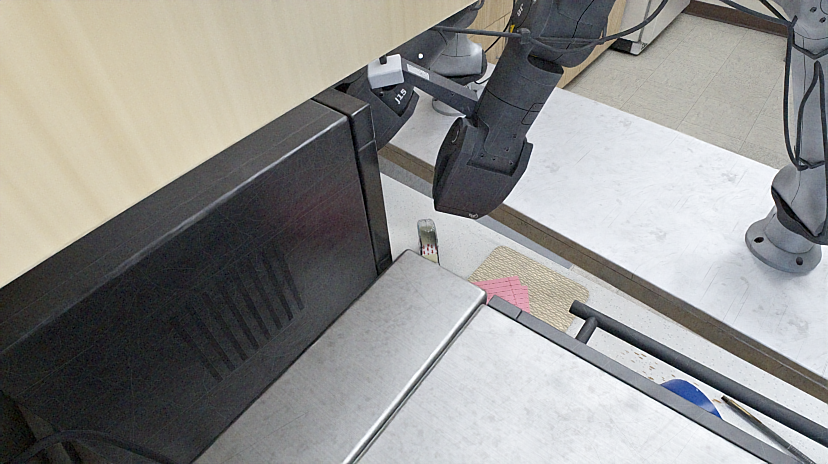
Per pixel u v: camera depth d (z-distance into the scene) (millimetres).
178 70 52
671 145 913
